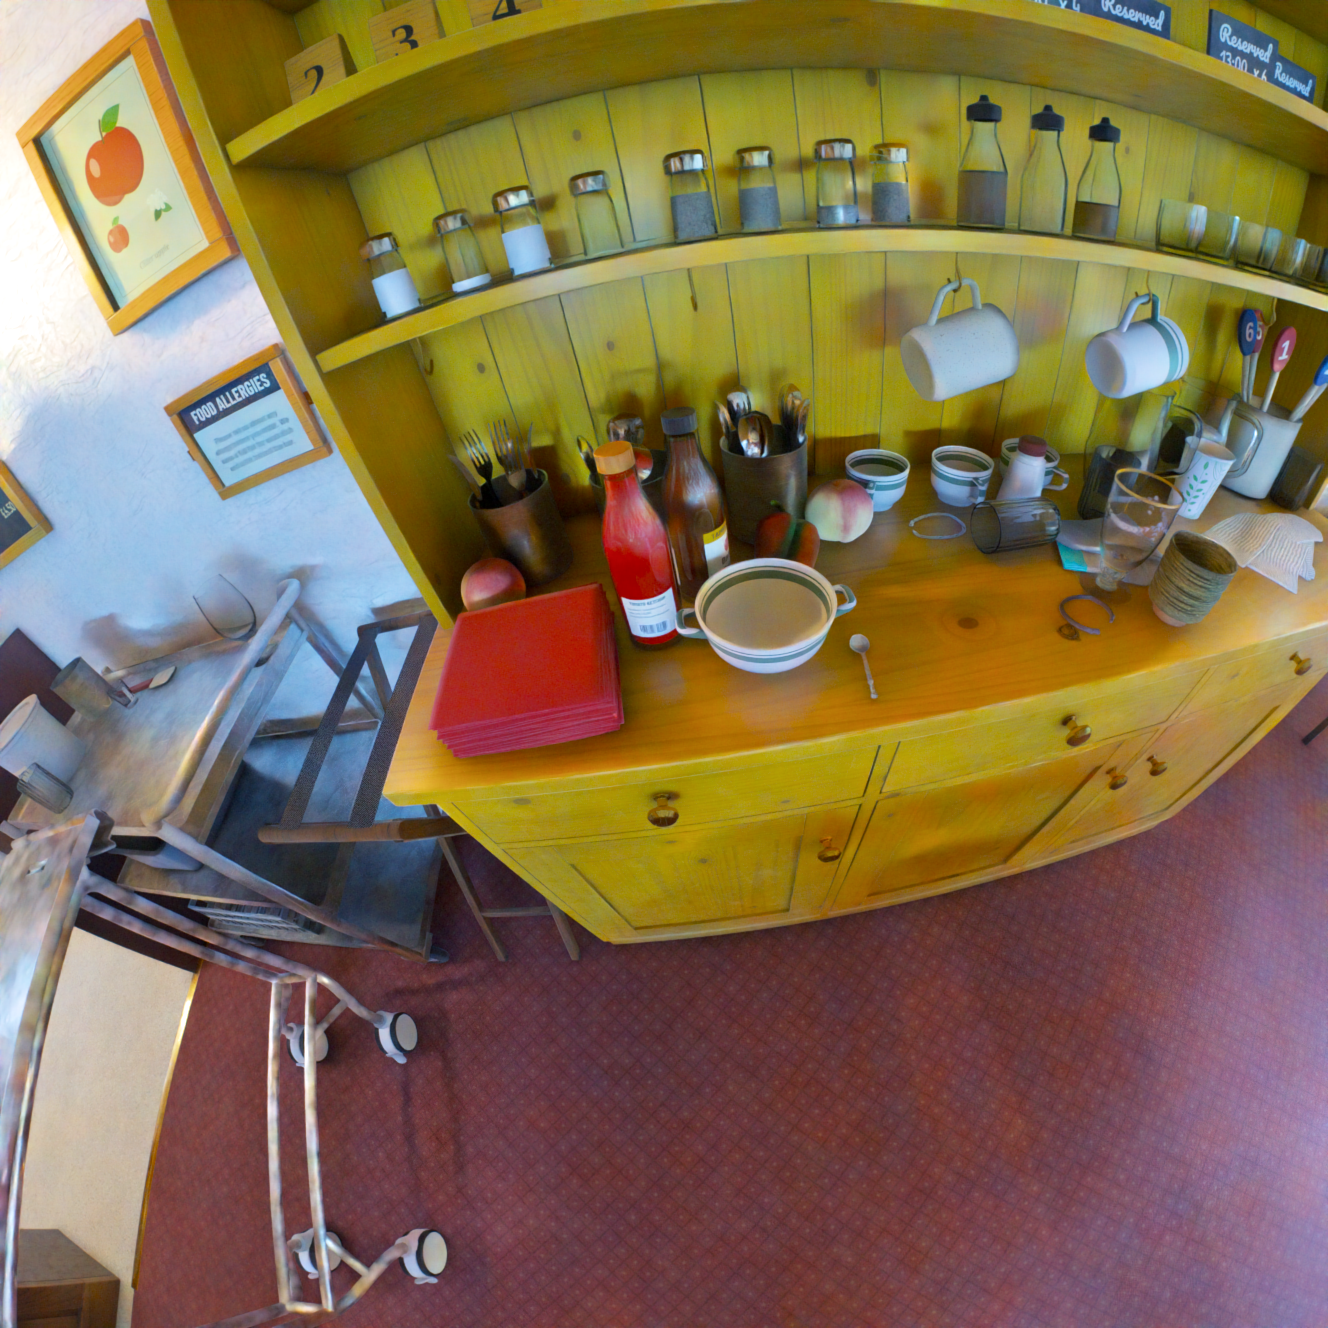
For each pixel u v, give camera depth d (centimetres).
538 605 52.8
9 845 68.5
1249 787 96.5
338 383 40.6
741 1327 50.0
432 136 36.6
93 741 74.1
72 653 89.4
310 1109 67.8
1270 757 99.3
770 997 98.4
